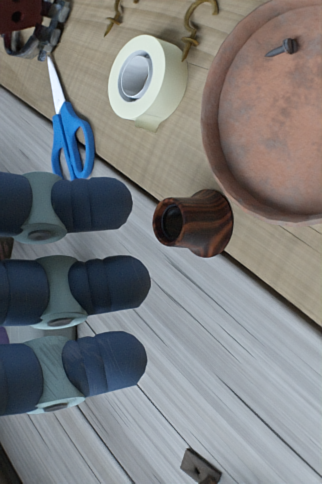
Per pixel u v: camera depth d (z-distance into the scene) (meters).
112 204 0.092
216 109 0.238
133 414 0.306
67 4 0.360
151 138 0.288
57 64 0.380
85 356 0.081
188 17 0.256
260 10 0.205
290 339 0.215
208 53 0.250
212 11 0.241
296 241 0.212
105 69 0.325
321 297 0.202
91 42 0.340
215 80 0.232
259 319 0.229
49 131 0.388
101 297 0.091
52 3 0.353
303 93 0.202
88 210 0.091
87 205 0.091
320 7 0.189
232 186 0.226
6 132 0.460
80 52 0.352
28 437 0.437
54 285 0.089
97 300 0.091
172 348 0.276
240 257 0.237
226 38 0.221
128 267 0.093
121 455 0.317
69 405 0.084
